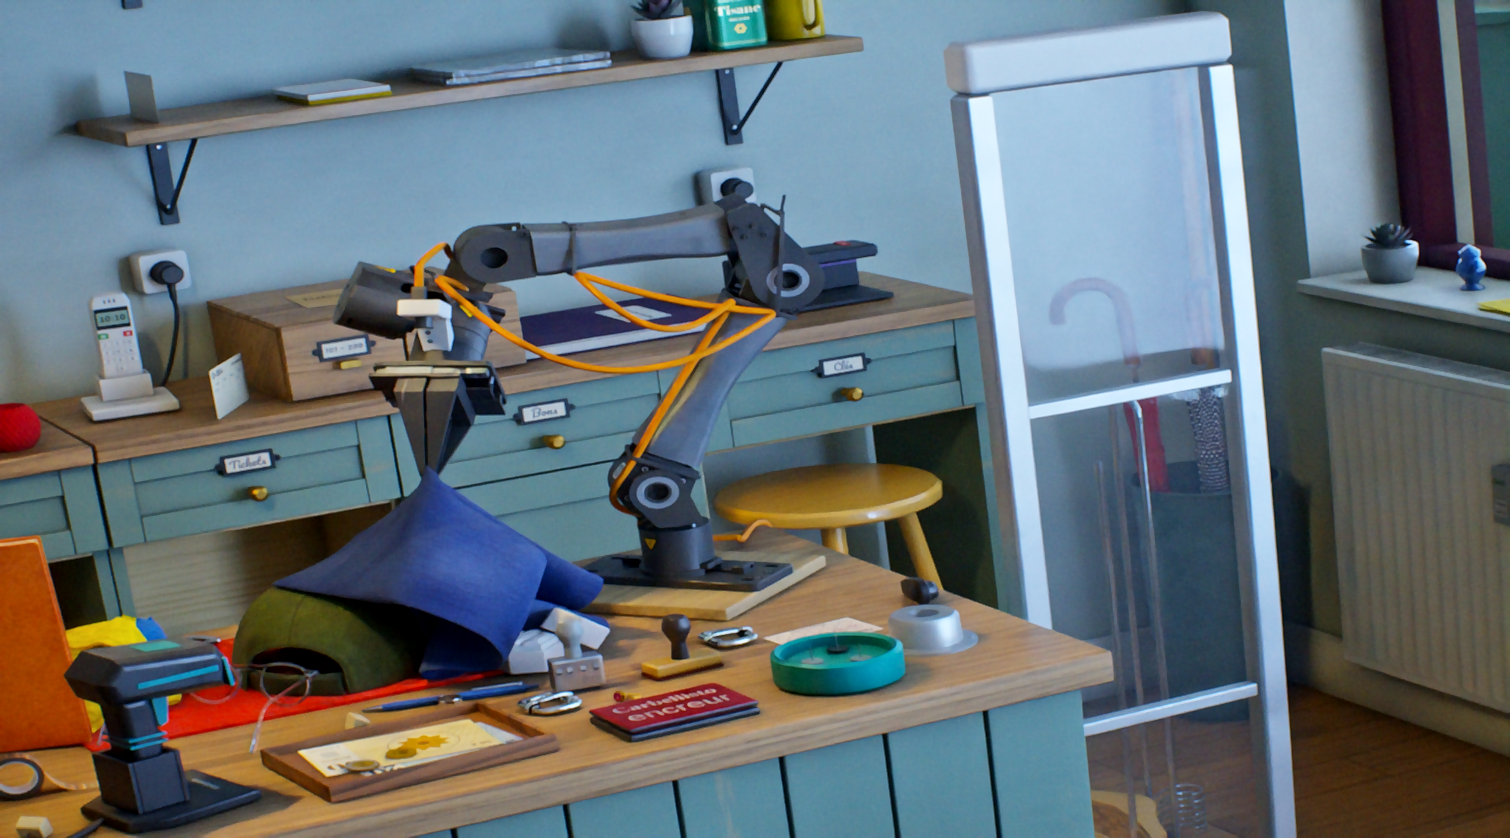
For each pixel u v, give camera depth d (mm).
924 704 2598
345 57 4268
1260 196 4790
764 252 2865
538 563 2759
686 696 2596
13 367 4156
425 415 2777
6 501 3819
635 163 4488
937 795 2646
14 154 4096
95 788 2505
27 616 2580
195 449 3912
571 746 2527
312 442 3978
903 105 4655
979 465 4446
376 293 2820
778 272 2867
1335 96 4682
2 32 4054
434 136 4348
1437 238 4751
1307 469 4863
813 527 4249
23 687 2597
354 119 4292
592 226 2857
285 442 3962
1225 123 2980
